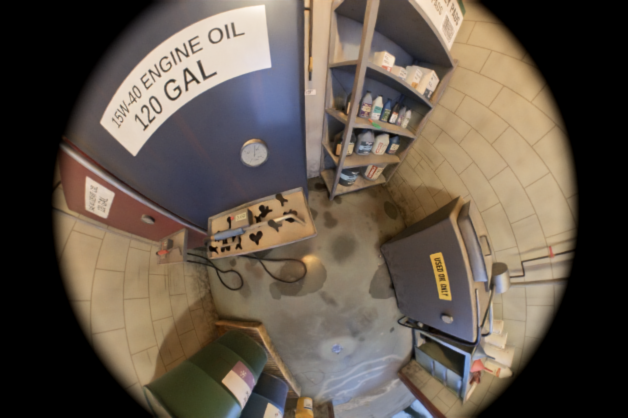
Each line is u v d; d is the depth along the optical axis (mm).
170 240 273
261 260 1016
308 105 638
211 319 453
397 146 930
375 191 1456
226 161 223
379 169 1158
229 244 323
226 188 301
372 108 542
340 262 1042
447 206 459
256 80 91
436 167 597
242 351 256
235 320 606
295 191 459
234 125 155
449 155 411
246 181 321
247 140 205
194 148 134
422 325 395
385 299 803
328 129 912
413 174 931
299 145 281
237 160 240
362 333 612
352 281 943
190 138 109
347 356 445
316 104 644
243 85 89
